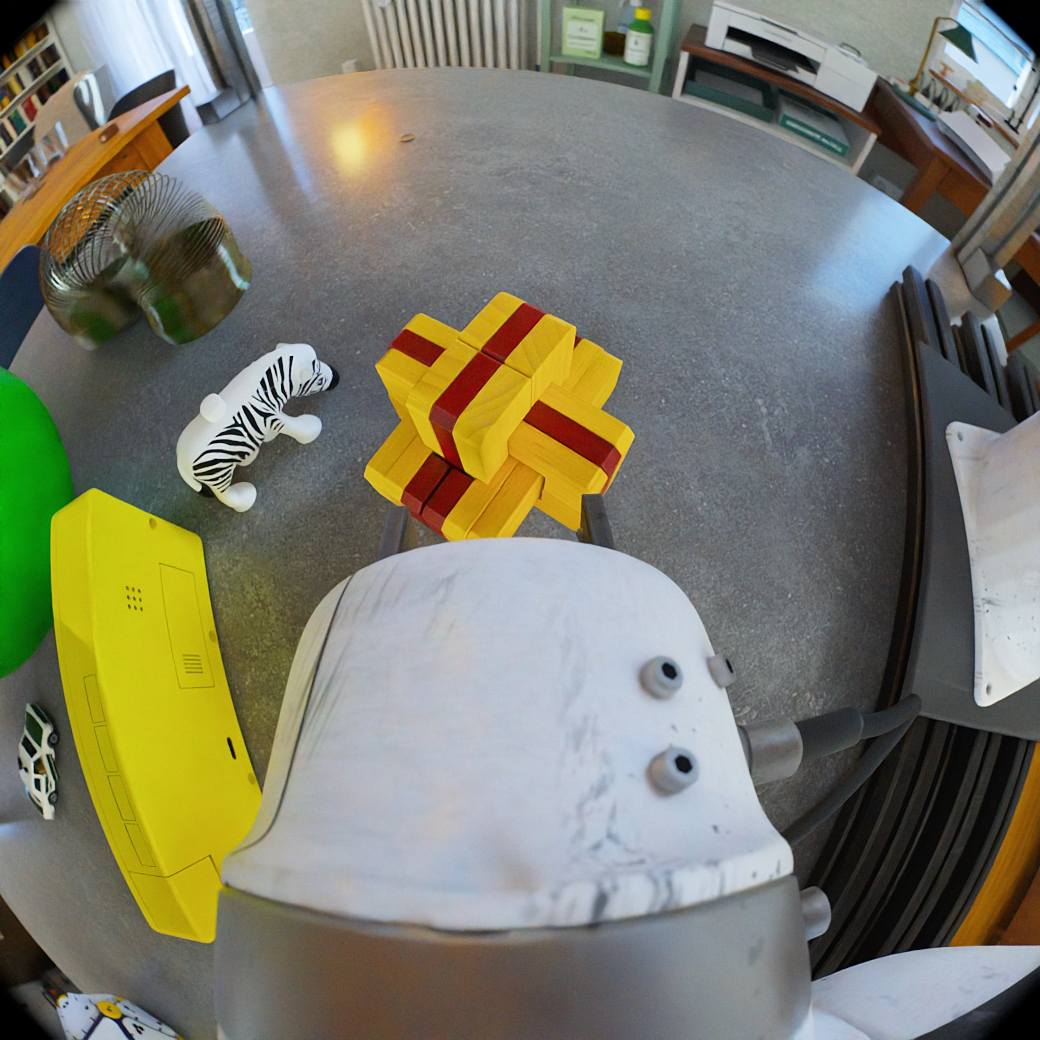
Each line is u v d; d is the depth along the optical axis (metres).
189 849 0.093
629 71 0.823
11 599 0.100
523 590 0.062
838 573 0.170
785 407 0.190
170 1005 0.098
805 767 0.150
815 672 0.160
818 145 0.773
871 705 0.155
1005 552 0.110
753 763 0.060
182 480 0.186
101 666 0.093
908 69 0.449
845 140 0.725
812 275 0.214
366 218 0.225
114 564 0.113
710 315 0.203
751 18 0.483
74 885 0.119
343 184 0.237
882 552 0.172
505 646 0.055
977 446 0.142
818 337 0.201
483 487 0.130
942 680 0.122
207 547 0.177
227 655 0.165
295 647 0.167
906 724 0.064
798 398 0.191
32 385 0.213
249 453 0.162
